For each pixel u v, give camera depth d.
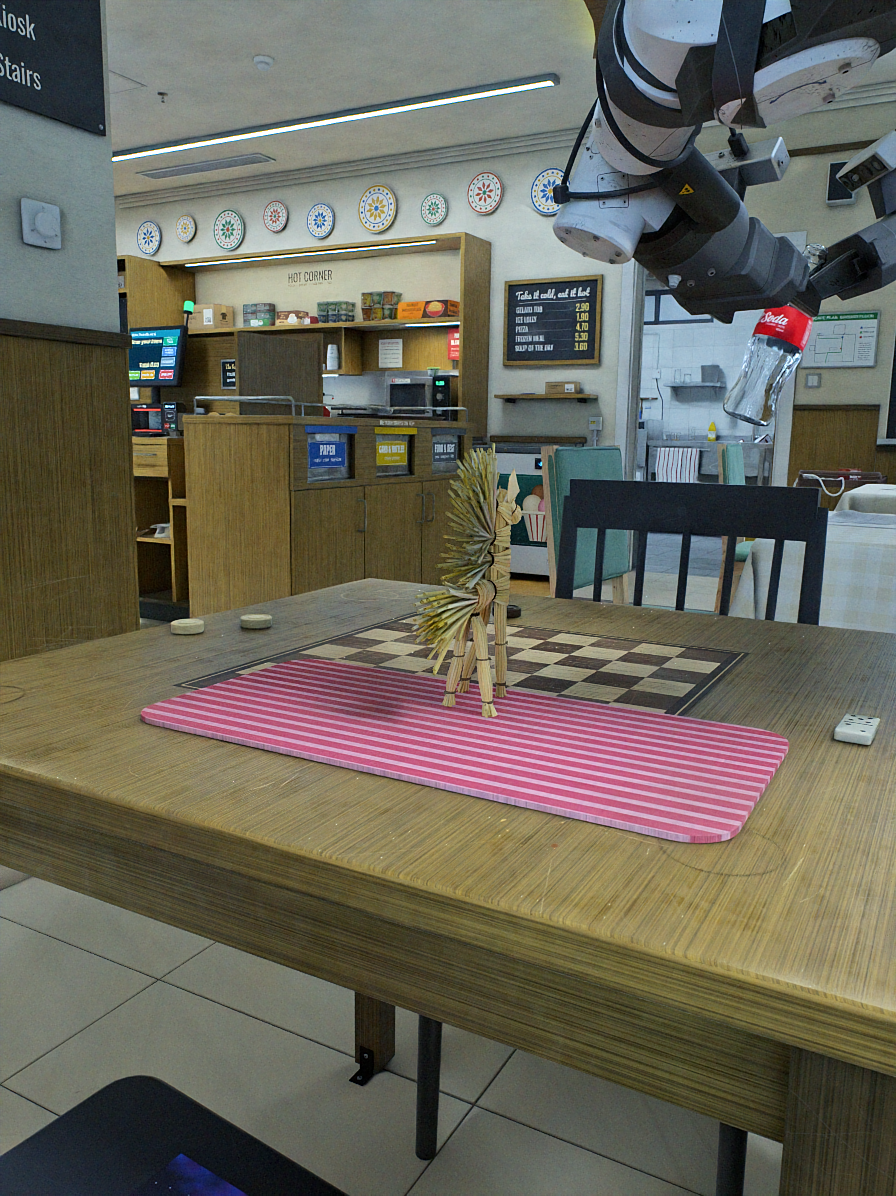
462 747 0.616
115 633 2.141
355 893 0.459
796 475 5.870
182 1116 0.684
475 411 6.672
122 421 2.100
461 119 6.025
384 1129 1.298
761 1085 0.436
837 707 0.737
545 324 6.516
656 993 0.389
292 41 4.857
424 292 6.932
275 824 0.502
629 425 6.349
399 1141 1.277
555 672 0.829
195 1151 0.651
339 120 5.983
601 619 1.073
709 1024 0.444
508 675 0.817
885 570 1.778
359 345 7.227
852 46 0.426
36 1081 1.381
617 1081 0.472
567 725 0.666
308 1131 1.292
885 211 0.890
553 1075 1.412
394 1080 1.397
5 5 1.760
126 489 2.128
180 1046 1.465
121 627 2.155
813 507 1.327
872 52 0.437
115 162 7.131
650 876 0.449
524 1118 1.322
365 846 0.477
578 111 5.840
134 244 8.248
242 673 0.809
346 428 3.934
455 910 0.432
